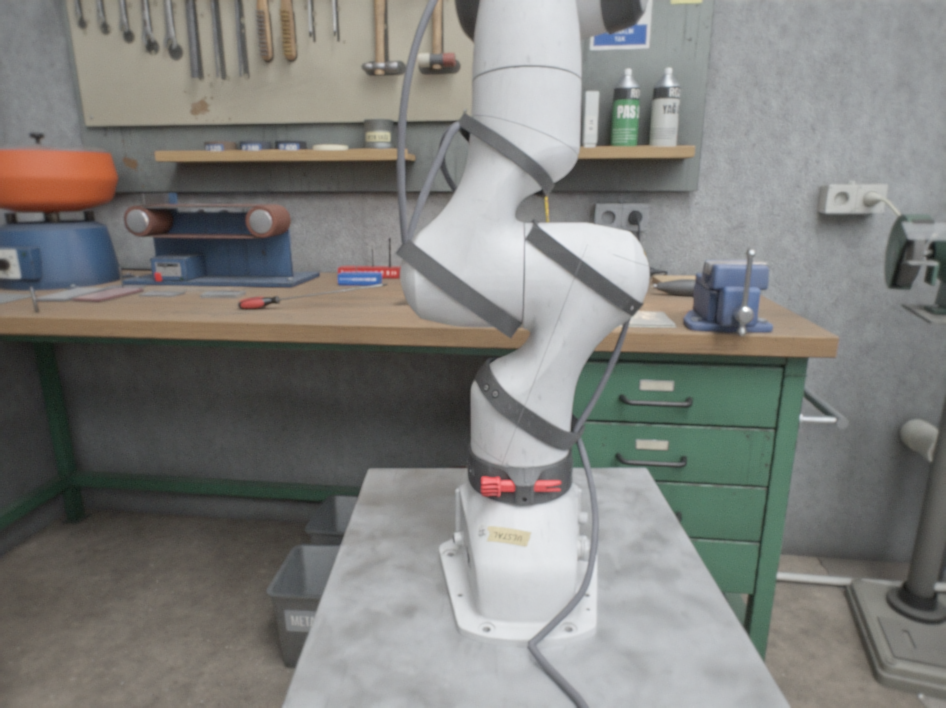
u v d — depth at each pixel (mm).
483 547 632
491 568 615
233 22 1718
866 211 1643
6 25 1853
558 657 583
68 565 1940
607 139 1691
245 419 2098
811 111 1645
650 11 1597
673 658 582
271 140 1806
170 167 1865
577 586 670
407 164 1776
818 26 1592
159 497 2225
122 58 1782
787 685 1469
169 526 2158
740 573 1285
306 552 1649
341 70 1716
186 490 2097
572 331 614
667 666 572
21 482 2055
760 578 1286
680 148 1571
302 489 2039
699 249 1771
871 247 1713
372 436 2055
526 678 559
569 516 660
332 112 1748
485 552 627
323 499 2039
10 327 1309
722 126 1681
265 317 1279
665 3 1590
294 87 1743
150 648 1593
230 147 1758
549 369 625
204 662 1546
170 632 1649
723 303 1092
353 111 1740
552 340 620
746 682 553
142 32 1756
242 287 1646
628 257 605
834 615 1705
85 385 2142
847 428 1851
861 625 1622
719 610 646
